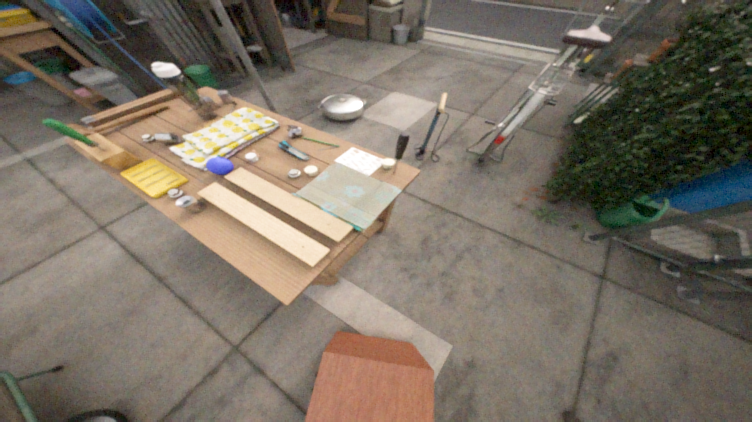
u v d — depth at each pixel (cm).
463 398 87.8
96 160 69.3
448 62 278.6
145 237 130.8
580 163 123.7
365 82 247.1
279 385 90.2
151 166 66.6
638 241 122.7
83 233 132.4
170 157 70.1
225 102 88.5
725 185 110.6
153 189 61.7
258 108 87.2
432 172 162.8
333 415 60.2
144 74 211.2
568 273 117.7
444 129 194.4
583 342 99.0
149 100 86.0
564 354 96.4
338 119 195.0
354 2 283.2
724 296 98.2
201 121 81.9
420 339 99.8
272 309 107.3
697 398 87.7
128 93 192.0
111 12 174.0
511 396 88.1
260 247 51.5
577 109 197.0
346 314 105.9
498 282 114.9
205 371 92.9
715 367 93.6
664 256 113.6
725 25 92.2
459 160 170.5
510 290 112.5
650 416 84.6
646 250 115.6
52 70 196.7
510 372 92.7
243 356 96.4
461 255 123.9
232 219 56.1
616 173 103.3
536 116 206.4
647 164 92.1
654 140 84.1
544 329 102.1
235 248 51.3
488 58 285.9
